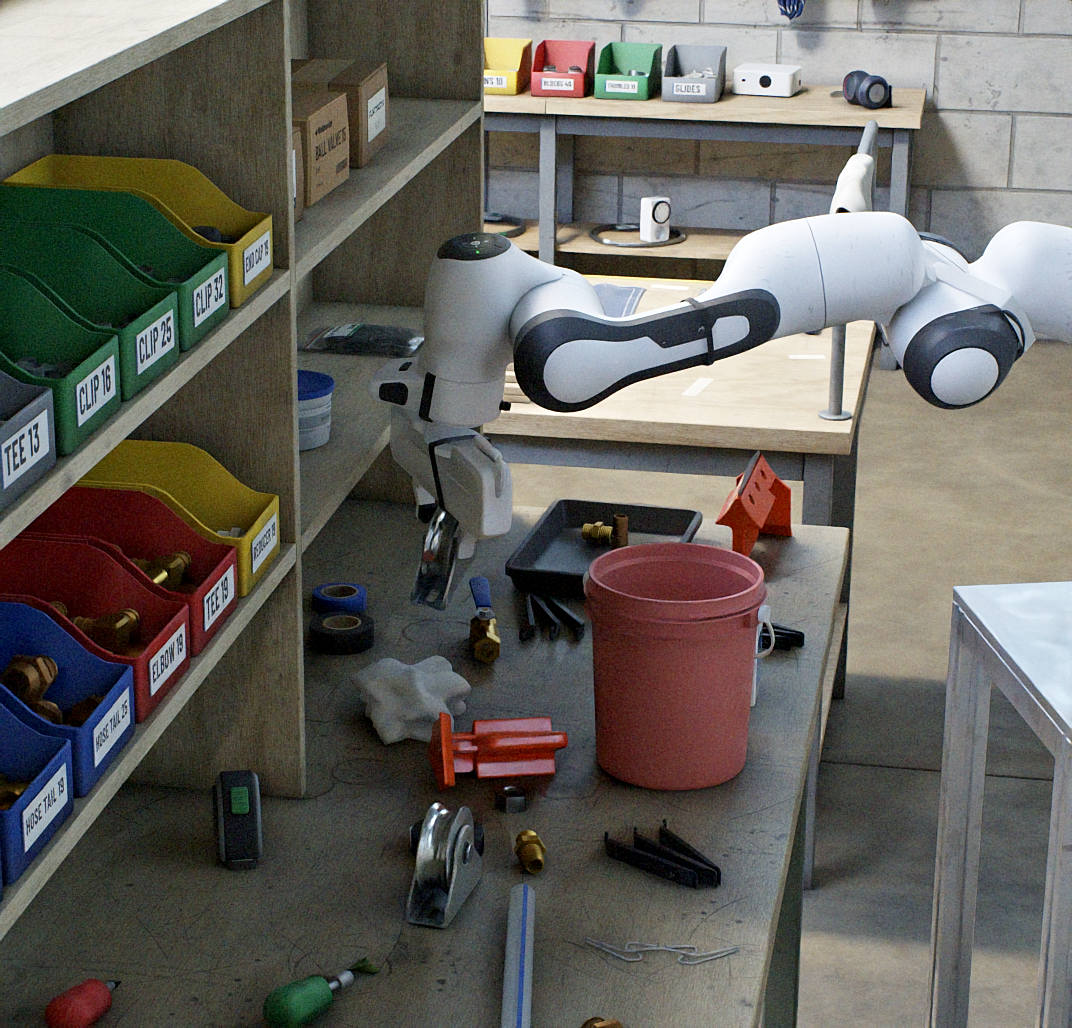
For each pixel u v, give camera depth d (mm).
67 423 1818
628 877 2372
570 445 4159
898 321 2609
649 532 3254
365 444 2731
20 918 2289
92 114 2340
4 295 1923
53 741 1874
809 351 4462
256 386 2396
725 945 2253
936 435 6740
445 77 3178
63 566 2141
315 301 3298
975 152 7491
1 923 1741
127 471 2411
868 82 7081
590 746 2646
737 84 7307
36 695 1947
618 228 7578
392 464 3352
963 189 7534
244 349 2386
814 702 2761
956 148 7496
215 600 2205
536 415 4103
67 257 2054
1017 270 2582
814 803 4272
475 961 2222
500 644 2907
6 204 2199
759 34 7492
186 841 2434
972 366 2554
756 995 2172
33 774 1885
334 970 2205
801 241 2546
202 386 2405
